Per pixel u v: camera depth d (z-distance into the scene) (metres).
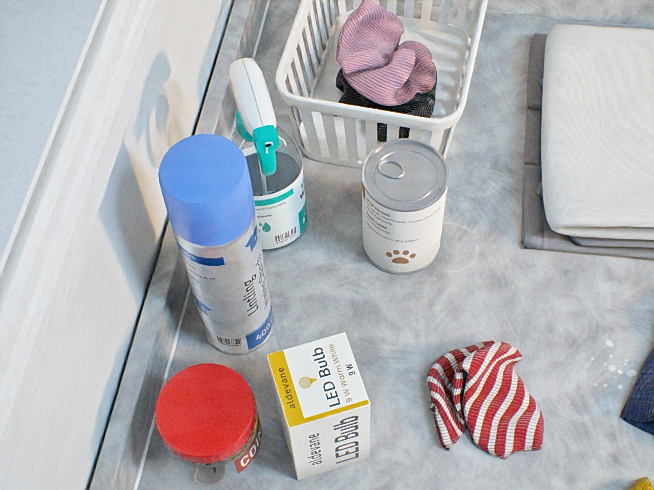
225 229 0.706
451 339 0.879
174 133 0.881
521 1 1.088
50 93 0.626
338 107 0.880
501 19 1.075
